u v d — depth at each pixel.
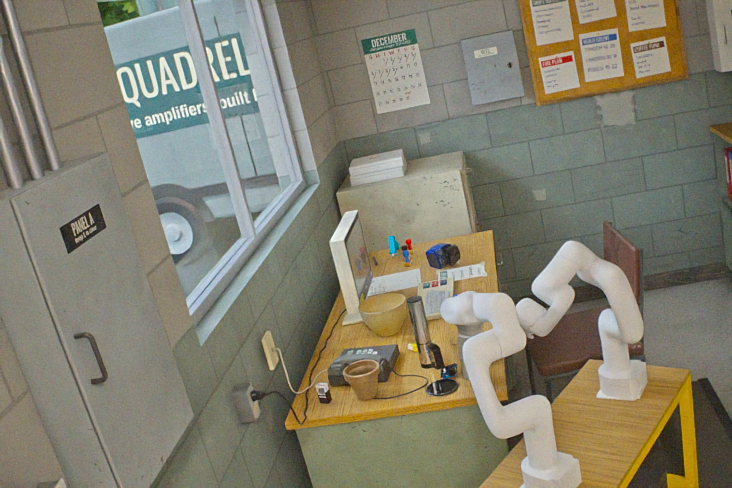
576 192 4.348
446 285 3.173
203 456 1.967
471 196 4.220
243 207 2.881
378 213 3.993
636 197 4.316
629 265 2.865
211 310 2.345
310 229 3.439
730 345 3.666
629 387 2.377
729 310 4.008
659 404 2.326
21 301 1.257
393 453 2.437
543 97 4.185
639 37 4.020
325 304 3.464
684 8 3.951
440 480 2.452
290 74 3.614
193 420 1.951
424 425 2.391
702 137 4.162
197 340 2.067
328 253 3.688
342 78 4.289
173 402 1.626
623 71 4.088
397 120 4.332
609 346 2.387
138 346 1.523
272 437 2.493
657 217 4.339
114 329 1.443
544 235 4.451
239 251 2.761
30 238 1.226
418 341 2.532
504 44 4.049
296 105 3.659
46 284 1.250
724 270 4.388
